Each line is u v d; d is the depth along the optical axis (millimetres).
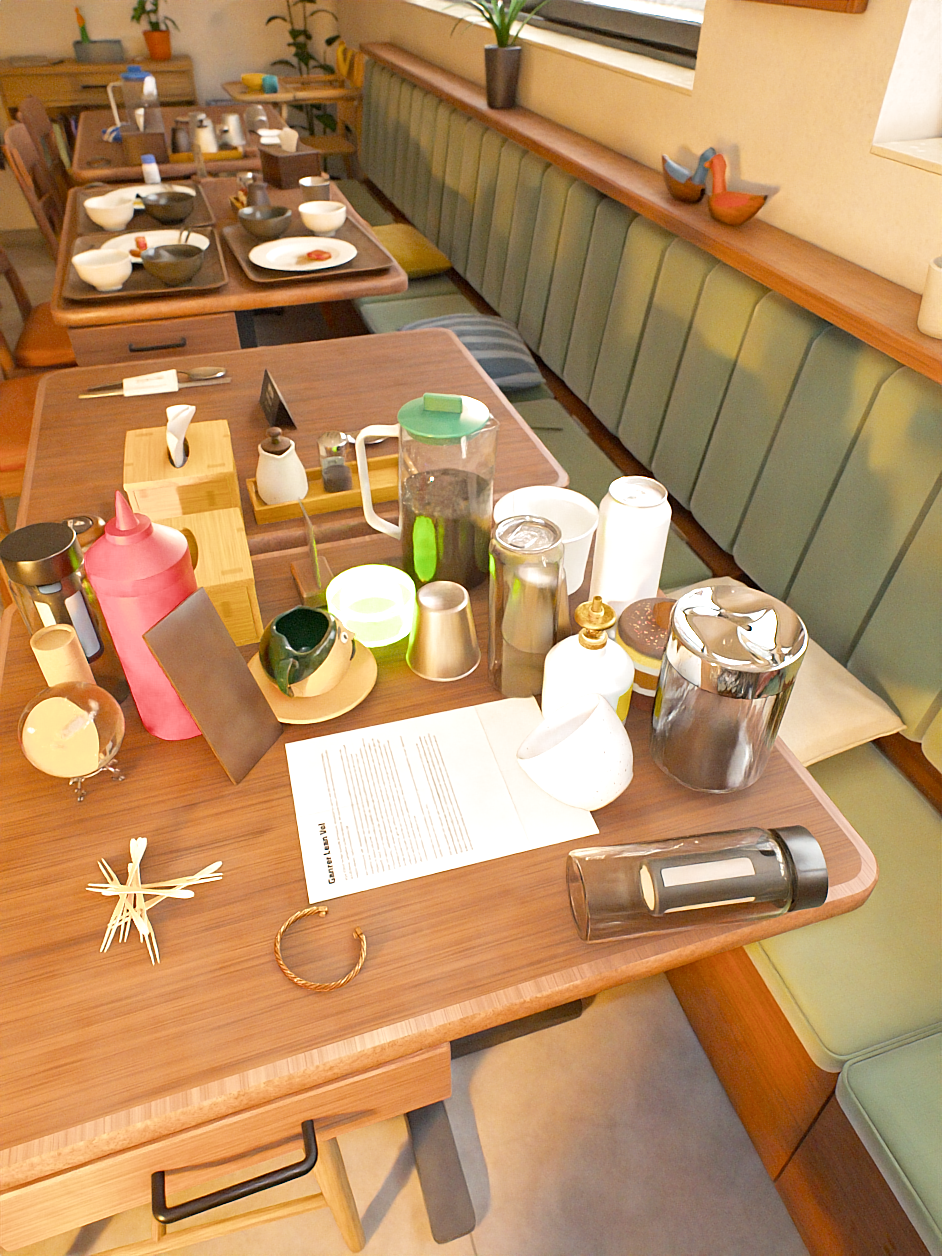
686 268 1469
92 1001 588
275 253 1840
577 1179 1146
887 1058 837
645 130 1718
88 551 677
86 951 616
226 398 1321
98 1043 566
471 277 2459
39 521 1052
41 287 3864
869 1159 855
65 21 3864
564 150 1839
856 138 1203
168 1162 566
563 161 1813
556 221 1912
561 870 668
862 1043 849
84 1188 552
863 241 1226
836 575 1193
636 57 1874
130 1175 561
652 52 1853
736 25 1398
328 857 676
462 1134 1187
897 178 1148
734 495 1393
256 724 751
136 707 805
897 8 1100
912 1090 811
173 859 676
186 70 3863
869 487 1118
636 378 1647
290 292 1698
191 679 691
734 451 1381
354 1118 616
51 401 1310
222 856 678
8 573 698
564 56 1989
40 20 3837
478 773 742
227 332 1707
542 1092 1229
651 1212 1117
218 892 653
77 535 999
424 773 742
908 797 1080
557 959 611
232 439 1218
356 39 3876
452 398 833
